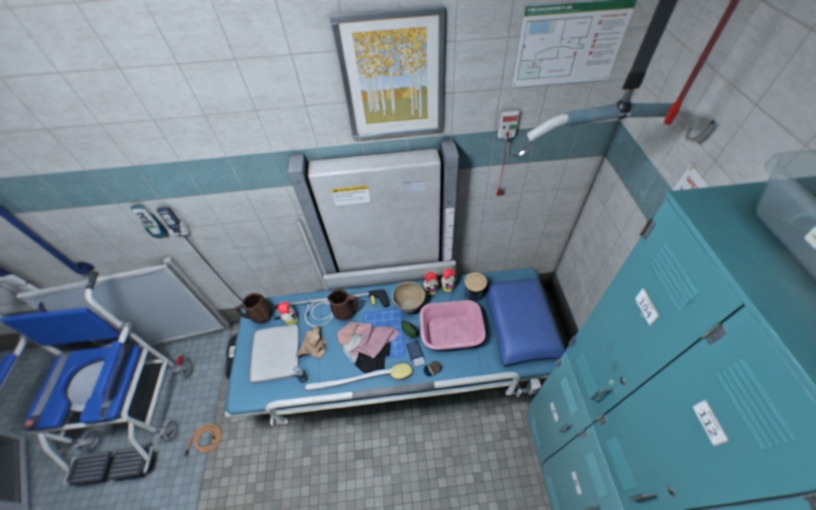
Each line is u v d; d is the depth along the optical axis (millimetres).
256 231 2091
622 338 1141
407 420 2379
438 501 2114
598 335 1286
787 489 672
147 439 2342
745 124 1167
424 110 1626
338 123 1636
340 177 1727
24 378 2598
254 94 1491
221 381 2555
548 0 1348
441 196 1989
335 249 2118
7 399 2515
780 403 666
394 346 2078
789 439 657
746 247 773
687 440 908
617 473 1256
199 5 1238
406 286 2211
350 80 1484
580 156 1940
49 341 1993
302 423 2382
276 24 1307
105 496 2166
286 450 2290
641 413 1084
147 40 1300
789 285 716
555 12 1379
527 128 1770
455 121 1696
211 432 2361
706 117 1305
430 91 1560
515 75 1553
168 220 1901
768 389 685
